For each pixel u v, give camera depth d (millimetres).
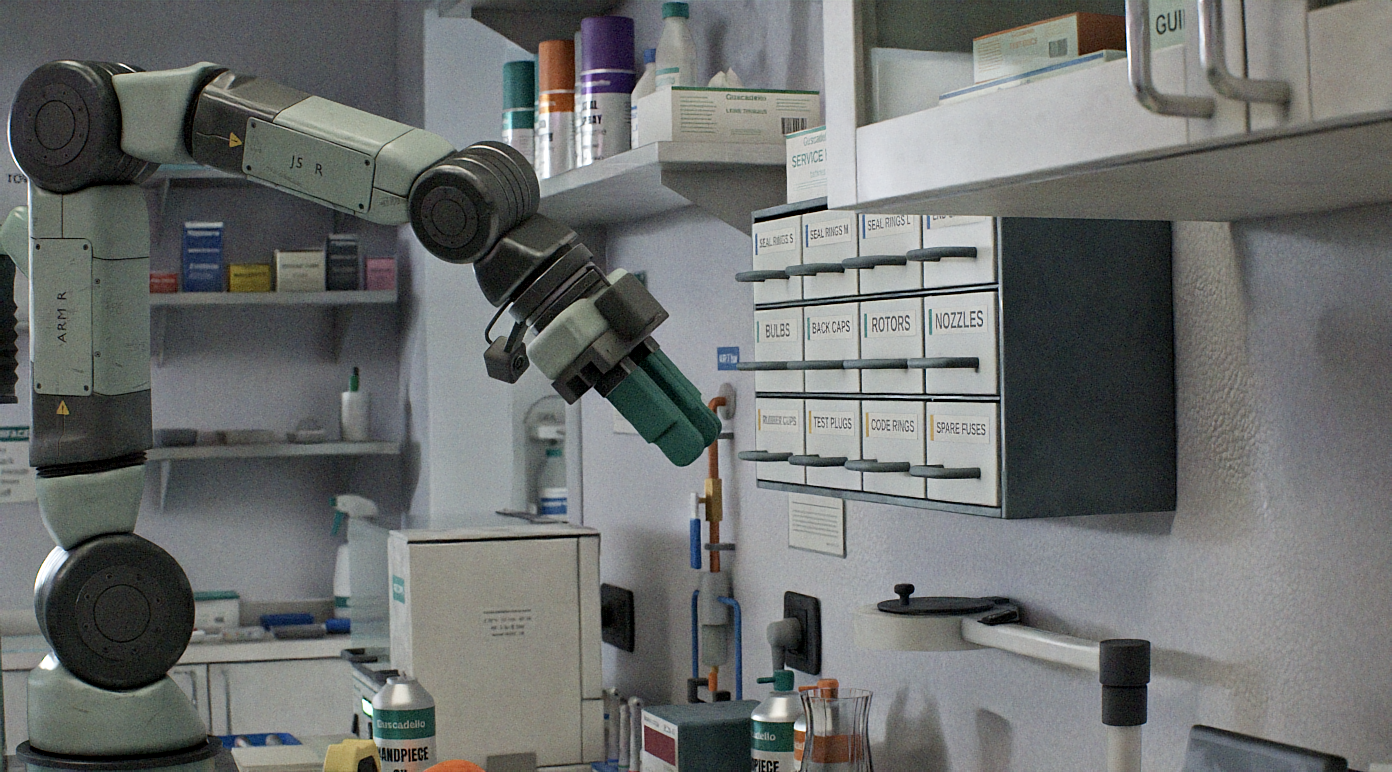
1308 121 910
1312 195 1280
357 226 4316
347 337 4313
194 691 3890
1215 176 1152
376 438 4335
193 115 1509
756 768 2102
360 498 4229
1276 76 931
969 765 1953
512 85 2887
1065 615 1779
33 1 4088
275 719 3984
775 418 1979
